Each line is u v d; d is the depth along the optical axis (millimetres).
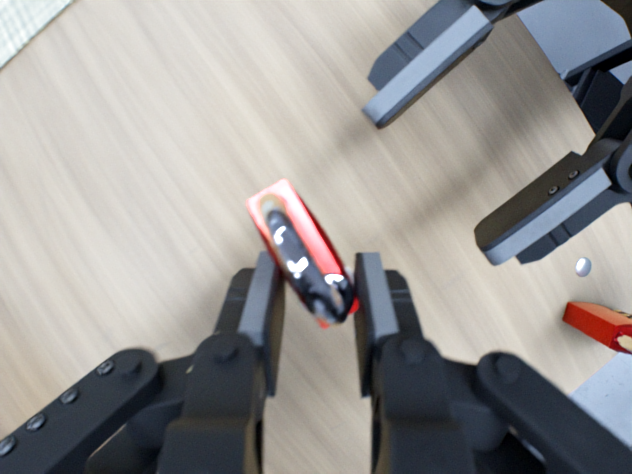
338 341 207
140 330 211
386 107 89
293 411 213
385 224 198
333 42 188
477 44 84
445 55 81
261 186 199
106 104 197
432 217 197
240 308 93
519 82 186
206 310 208
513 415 60
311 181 197
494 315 202
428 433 52
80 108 197
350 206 198
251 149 197
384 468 53
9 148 202
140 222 204
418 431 52
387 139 193
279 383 211
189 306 208
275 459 217
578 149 189
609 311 179
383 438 58
